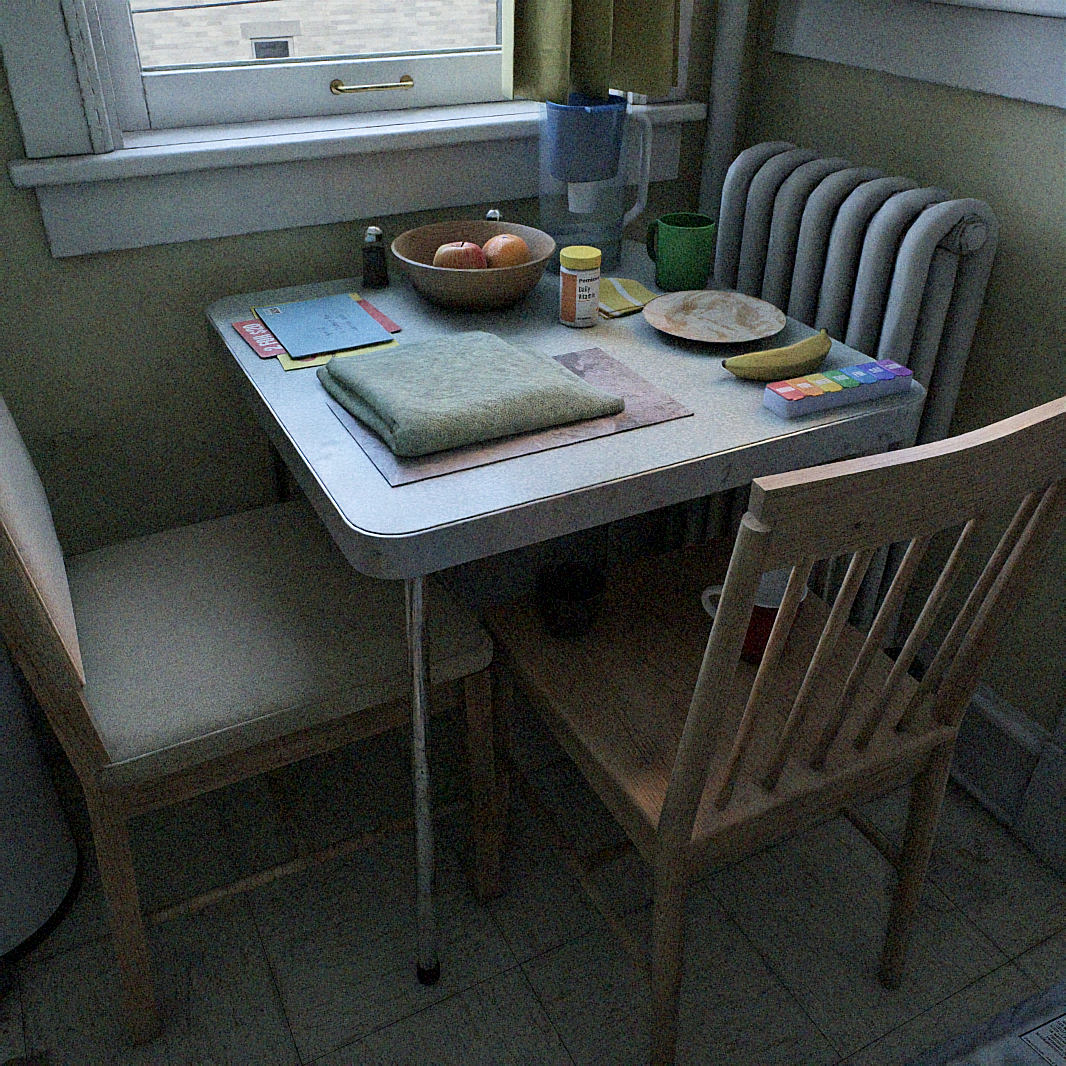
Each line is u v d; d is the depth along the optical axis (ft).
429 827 3.923
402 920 4.676
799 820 3.562
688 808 3.103
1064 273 4.209
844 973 4.469
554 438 3.482
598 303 4.382
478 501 3.137
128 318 4.655
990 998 4.375
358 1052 4.146
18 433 3.894
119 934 3.806
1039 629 4.766
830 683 3.876
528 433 3.512
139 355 4.761
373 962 4.492
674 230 4.606
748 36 5.454
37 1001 4.321
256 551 4.445
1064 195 4.125
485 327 4.373
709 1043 4.192
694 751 2.935
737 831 3.330
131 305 4.633
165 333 4.768
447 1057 4.131
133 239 4.443
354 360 3.788
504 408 3.443
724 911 4.734
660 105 5.270
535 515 3.172
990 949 4.577
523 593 6.656
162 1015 4.273
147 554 4.388
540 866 4.941
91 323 4.589
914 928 4.666
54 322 4.513
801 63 5.243
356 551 3.048
